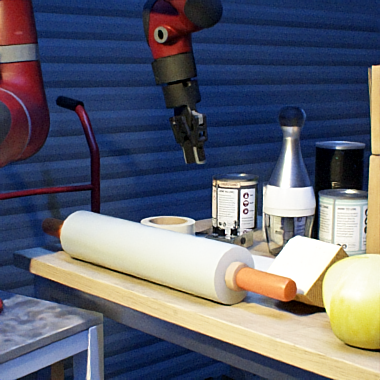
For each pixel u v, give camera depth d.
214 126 2.873
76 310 1.413
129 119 2.601
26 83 1.469
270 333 1.092
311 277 1.175
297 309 1.202
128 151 2.617
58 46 2.398
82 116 2.125
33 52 1.486
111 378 2.660
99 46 2.499
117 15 2.538
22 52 1.467
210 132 2.856
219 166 2.913
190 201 2.828
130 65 2.596
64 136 2.447
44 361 1.285
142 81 2.633
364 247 1.529
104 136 2.547
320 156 1.648
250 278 1.174
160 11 1.593
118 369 2.668
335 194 1.557
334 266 1.090
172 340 1.285
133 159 2.634
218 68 2.861
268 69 3.038
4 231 2.332
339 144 1.668
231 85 2.921
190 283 1.229
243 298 1.237
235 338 1.129
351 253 1.519
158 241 1.295
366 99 3.475
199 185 2.851
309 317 1.163
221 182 1.738
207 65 2.828
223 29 2.852
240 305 1.220
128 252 1.333
